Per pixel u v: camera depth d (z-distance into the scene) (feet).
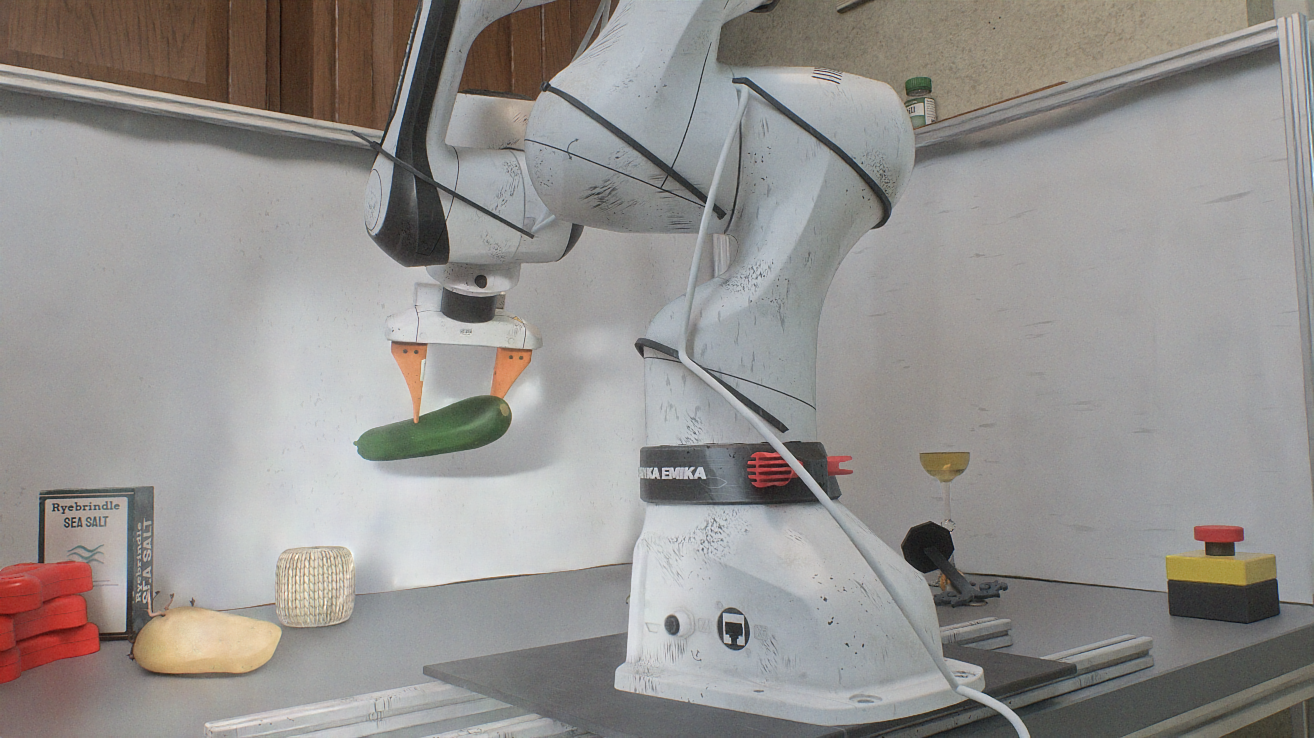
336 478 4.068
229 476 3.805
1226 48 3.395
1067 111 3.955
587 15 5.973
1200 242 3.541
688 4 2.043
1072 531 3.886
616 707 1.856
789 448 2.039
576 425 4.777
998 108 4.051
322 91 5.054
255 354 3.926
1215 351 3.497
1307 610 3.146
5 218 3.444
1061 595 3.564
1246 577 2.964
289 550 3.368
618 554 4.885
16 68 3.398
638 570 2.066
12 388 3.426
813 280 2.130
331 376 4.087
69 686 2.550
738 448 2.026
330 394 4.080
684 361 2.022
